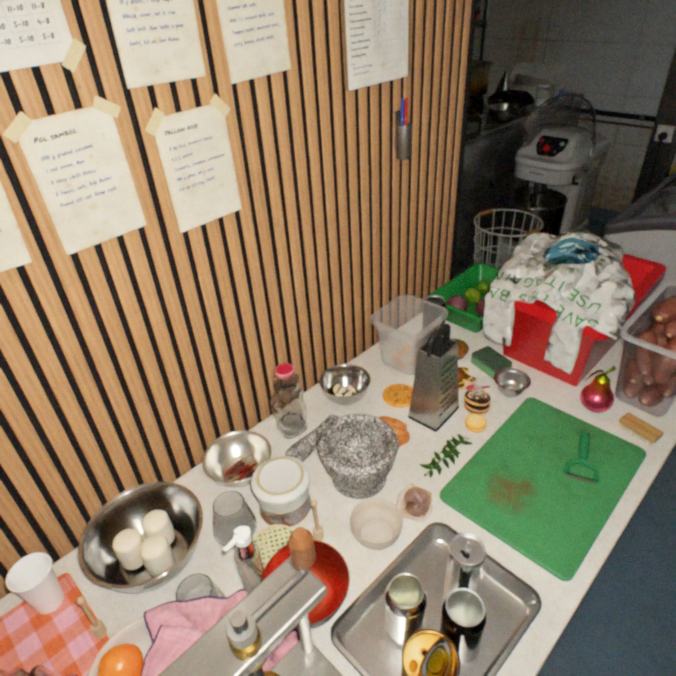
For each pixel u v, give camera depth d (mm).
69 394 968
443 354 1132
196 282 1092
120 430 1095
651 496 1905
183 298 1079
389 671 813
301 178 1175
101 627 865
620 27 3255
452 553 801
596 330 1166
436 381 1157
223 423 1295
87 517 1119
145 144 895
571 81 3592
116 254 931
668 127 2523
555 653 1493
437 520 1030
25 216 814
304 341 1400
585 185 3050
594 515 1007
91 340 959
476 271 1730
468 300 1662
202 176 993
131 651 761
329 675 679
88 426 1023
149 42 835
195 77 911
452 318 1568
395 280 1604
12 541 1012
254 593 569
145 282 993
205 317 1144
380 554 977
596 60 3429
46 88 764
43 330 889
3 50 706
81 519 1095
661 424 1207
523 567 941
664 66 3185
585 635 1529
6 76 730
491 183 3107
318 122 1161
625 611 1578
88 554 936
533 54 3688
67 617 906
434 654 725
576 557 939
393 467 1145
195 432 1237
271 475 1018
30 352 899
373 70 1189
